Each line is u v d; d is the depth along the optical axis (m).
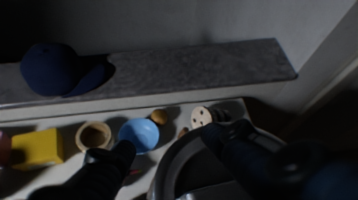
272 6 0.693
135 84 0.610
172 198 0.255
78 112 0.673
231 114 0.627
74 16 1.485
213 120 0.523
